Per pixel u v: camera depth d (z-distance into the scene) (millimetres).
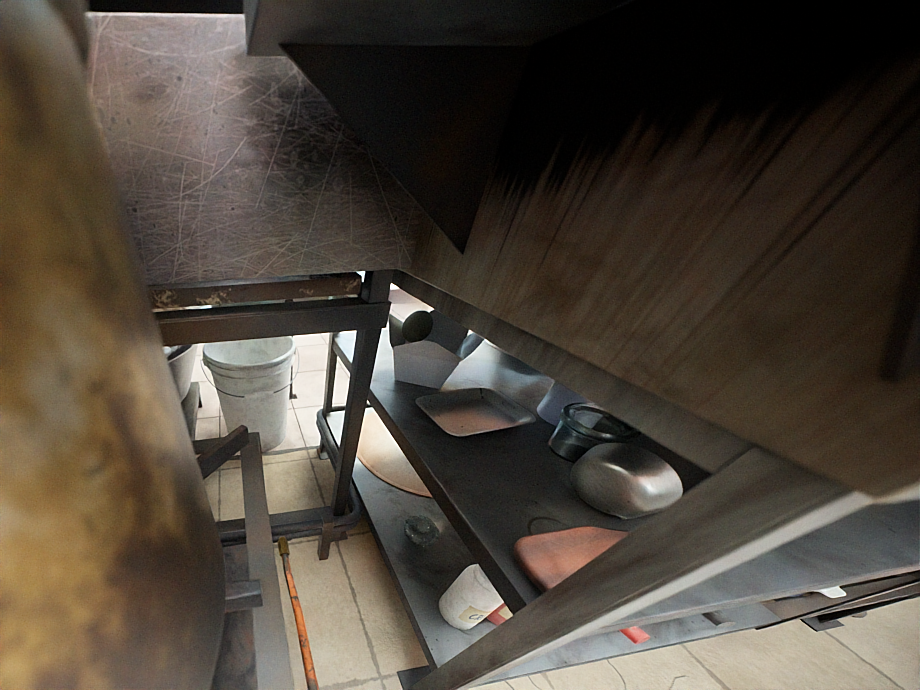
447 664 443
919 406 107
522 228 242
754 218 135
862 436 117
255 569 294
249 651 508
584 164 196
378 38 198
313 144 283
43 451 61
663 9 154
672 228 160
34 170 57
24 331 55
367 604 709
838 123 115
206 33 232
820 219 120
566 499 390
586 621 239
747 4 131
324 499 945
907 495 112
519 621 304
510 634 317
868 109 109
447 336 632
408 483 762
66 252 65
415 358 574
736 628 509
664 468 315
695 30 145
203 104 256
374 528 676
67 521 69
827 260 120
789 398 132
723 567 178
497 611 501
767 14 126
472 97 231
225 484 1002
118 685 96
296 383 1488
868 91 109
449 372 562
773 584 305
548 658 484
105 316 80
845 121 113
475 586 446
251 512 345
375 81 218
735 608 532
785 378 132
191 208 301
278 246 334
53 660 70
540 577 302
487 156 257
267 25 177
